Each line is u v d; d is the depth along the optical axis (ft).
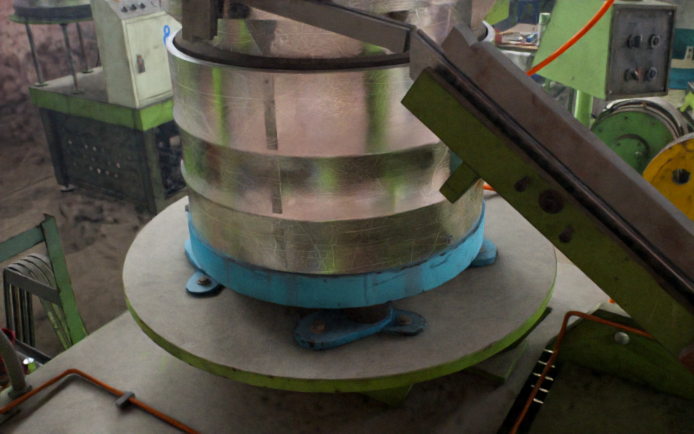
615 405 3.205
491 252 3.596
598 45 5.652
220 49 2.792
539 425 3.104
